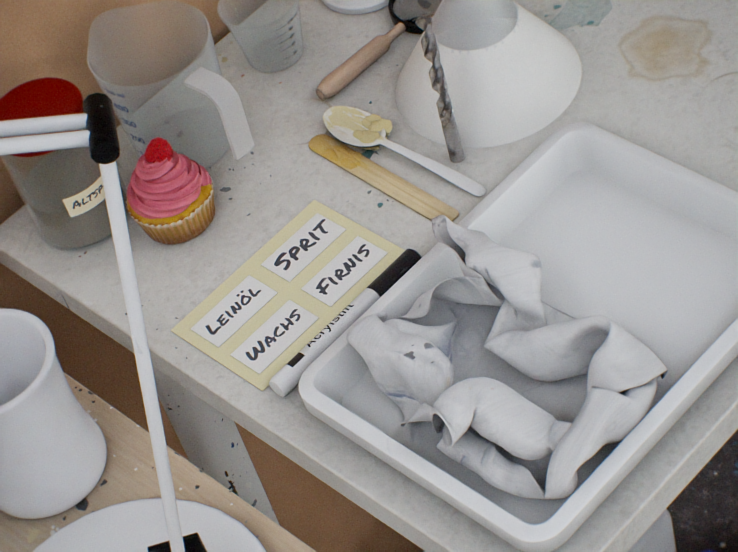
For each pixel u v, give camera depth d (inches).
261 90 58.16
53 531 48.60
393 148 54.87
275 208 54.65
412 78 55.52
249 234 54.17
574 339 46.62
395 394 48.33
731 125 53.01
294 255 53.16
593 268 50.48
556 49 55.12
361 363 49.56
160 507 47.51
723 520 84.99
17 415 45.79
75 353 62.26
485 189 53.30
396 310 49.92
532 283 47.82
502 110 54.14
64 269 54.82
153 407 39.21
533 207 52.27
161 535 46.76
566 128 52.63
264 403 49.93
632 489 45.73
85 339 62.33
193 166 54.00
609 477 44.75
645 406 45.65
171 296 53.21
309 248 53.22
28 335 47.63
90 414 50.95
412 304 50.24
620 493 45.73
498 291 48.42
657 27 56.28
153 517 47.29
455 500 45.40
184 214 53.60
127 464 49.54
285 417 49.47
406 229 53.00
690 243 50.34
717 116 53.35
